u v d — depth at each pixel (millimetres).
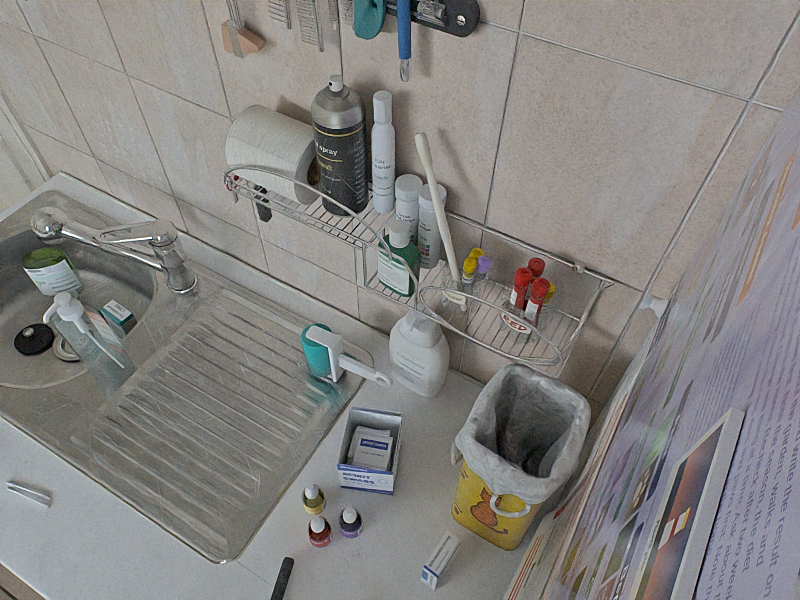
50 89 1099
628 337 764
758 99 495
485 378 1011
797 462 140
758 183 417
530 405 786
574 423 711
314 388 1017
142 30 845
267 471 934
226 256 1181
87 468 927
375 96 661
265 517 888
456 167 716
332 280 1051
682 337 417
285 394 1013
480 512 811
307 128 746
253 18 721
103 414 987
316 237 981
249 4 709
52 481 919
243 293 1129
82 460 936
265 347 1067
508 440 824
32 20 973
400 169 768
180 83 884
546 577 539
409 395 1009
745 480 167
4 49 1084
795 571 119
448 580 841
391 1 590
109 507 897
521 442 824
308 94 761
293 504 901
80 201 1271
